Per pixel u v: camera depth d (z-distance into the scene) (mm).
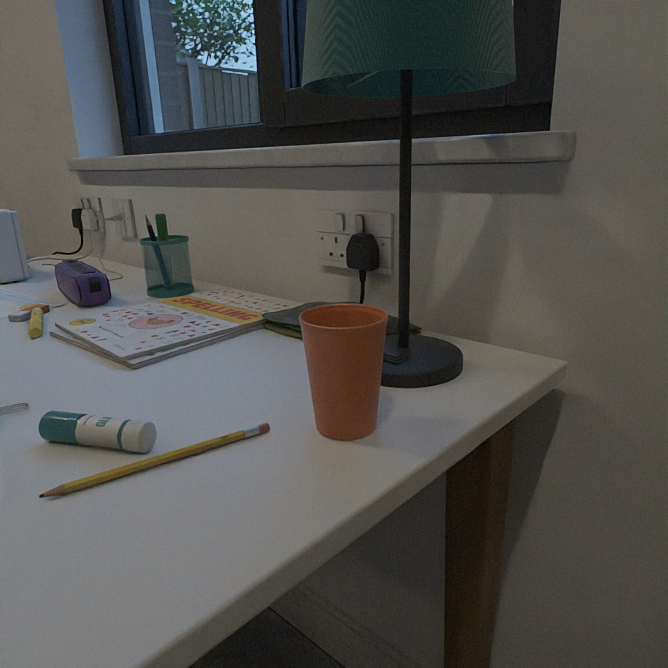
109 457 428
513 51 467
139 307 828
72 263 976
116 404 523
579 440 641
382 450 427
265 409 504
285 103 967
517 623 772
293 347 670
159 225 940
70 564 313
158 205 1163
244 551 320
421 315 755
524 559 737
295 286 922
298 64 967
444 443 435
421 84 600
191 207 1079
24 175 1655
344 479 389
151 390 553
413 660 950
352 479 389
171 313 790
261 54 973
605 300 583
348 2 428
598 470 634
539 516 704
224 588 292
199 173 1033
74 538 335
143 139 1355
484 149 608
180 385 564
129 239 1291
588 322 601
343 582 1036
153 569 308
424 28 415
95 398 538
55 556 320
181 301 858
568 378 632
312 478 392
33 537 337
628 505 620
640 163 529
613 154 543
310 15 469
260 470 404
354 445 435
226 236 1023
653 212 532
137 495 377
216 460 419
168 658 260
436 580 862
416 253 736
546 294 626
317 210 831
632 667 666
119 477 400
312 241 868
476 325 699
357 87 595
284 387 552
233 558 314
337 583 1050
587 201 571
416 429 458
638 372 577
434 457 417
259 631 1164
